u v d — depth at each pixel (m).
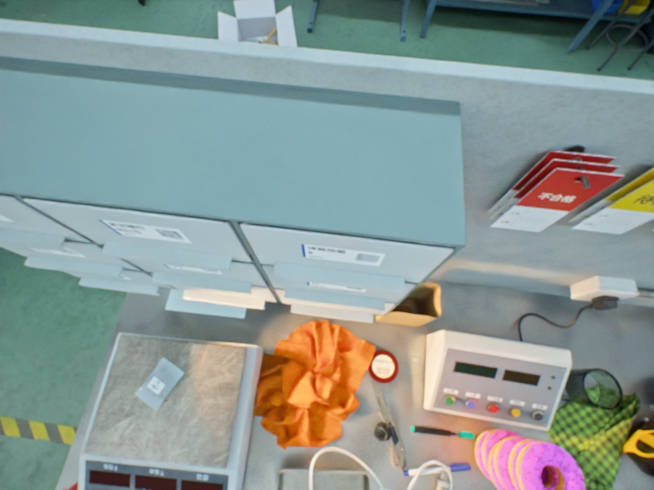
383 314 0.566
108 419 0.632
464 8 2.679
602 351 0.797
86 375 1.598
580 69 2.422
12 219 0.338
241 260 0.372
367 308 0.459
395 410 0.745
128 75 0.331
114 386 0.655
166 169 0.288
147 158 0.292
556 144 0.357
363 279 0.352
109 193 0.278
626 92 0.289
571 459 0.532
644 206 0.396
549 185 0.362
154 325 0.813
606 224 0.445
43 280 1.779
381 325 0.817
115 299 1.742
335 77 0.313
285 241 0.298
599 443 0.706
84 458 0.627
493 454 0.630
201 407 0.642
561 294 0.841
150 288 0.581
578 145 0.353
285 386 0.731
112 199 0.276
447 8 2.678
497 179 0.428
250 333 0.808
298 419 0.716
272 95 0.322
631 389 0.765
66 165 0.289
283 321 0.819
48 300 1.737
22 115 0.310
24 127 0.304
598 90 0.291
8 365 1.613
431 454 0.713
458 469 0.692
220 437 0.622
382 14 2.643
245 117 0.311
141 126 0.306
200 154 0.294
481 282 0.832
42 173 0.285
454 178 0.286
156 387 0.639
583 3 2.425
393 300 0.460
